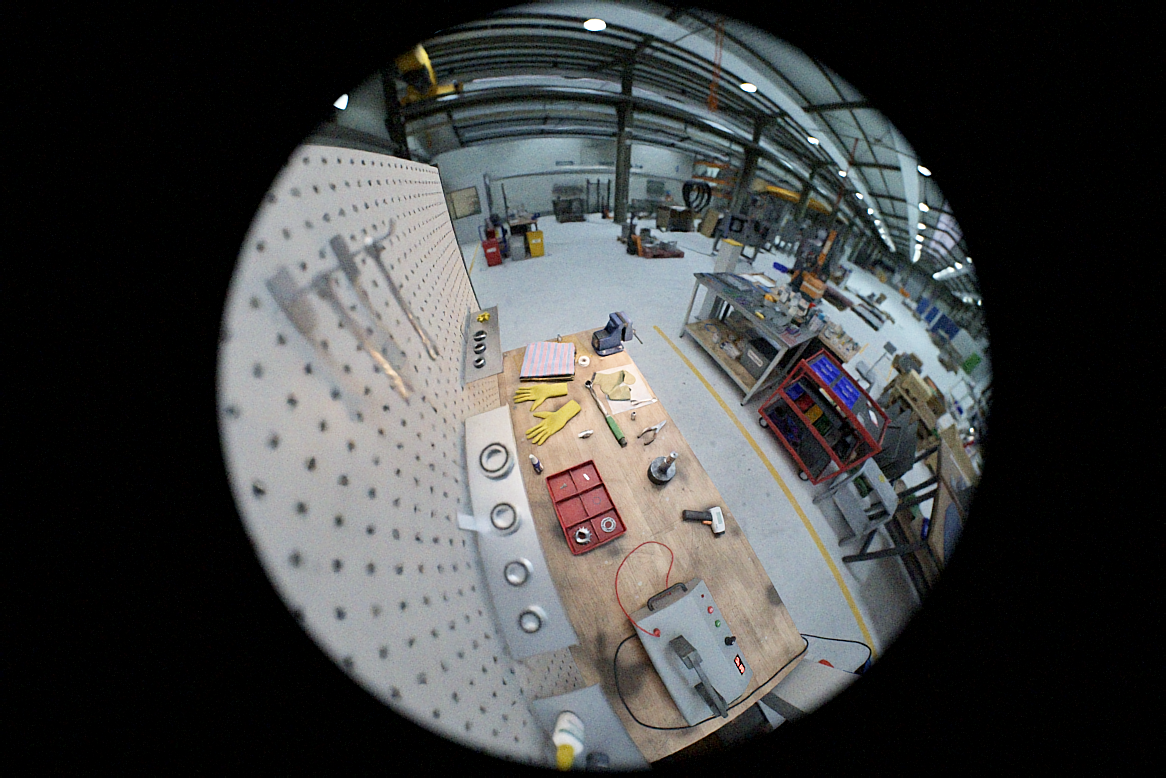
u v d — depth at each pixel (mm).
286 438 66
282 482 53
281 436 62
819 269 3428
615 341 1241
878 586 687
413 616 105
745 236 4539
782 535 1251
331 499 91
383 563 113
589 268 4274
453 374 477
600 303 3300
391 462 188
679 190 10555
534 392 1057
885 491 910
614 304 3291
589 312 3121
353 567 81
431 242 436
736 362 2210
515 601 247
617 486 790
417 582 138
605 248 5295
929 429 1278
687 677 283
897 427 878
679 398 2157
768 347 2032
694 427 1942
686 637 368
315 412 100
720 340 2451
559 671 256
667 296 3556
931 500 958
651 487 788
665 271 4344
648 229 5876
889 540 923
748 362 2075
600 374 1153
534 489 767
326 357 121
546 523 688
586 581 565
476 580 241
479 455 398
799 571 1032
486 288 3735
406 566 138
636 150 8109
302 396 88
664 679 287
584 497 755
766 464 1673
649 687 316
